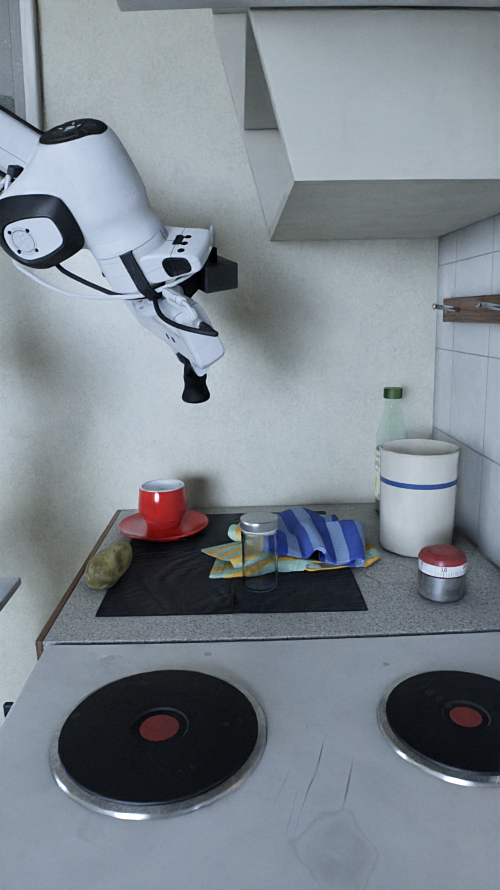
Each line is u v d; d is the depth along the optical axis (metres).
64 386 1.123
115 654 0.661
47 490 1.166
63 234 0.622
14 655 1.243
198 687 0.584
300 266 1.080
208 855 0.403
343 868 0.389
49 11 0.985
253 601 0.775
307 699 0.574
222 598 0.786
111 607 0.769
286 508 1.150
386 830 0.419
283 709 0.560
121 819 0.435
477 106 0.573
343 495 1.173
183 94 1.017
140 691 0.580
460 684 0.574
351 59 0.563
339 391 1.129
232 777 0.469
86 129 0.578
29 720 0.550
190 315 0.646
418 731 0.511
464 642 0.663
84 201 0.603
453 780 0.461
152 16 0.989
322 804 0.445
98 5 0.984
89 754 0.494
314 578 0.838
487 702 0.545
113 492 1.168
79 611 0.761
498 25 0.557
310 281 1.086
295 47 0.561
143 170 1.043
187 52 1.002
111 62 1.004
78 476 1.161
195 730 0.522
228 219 1.062
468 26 0.557
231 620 0.730
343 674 0.612
